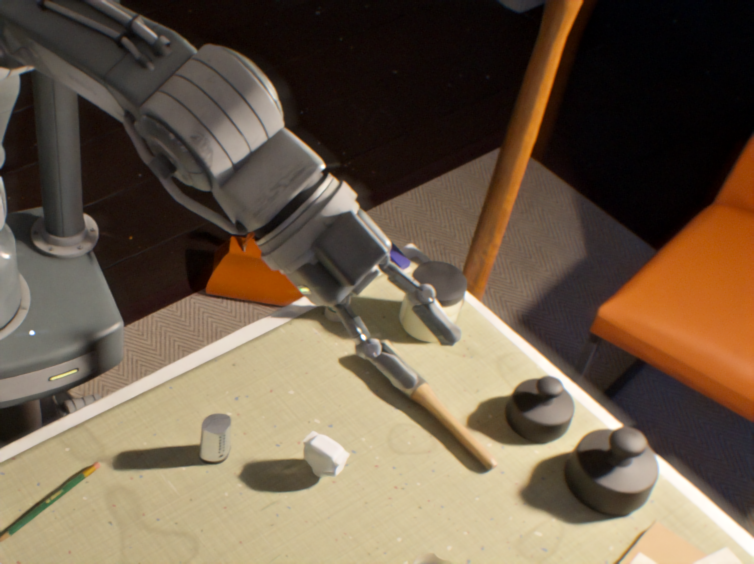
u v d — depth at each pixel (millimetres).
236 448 1202
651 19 3430
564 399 1215
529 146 1226
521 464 1200
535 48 1145
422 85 3184
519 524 1152
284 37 3312
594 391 2483
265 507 1156
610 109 3139
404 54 3276
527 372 1278
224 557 1117
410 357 1291
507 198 1279
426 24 3377
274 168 691
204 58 679
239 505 1157
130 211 2816
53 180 1421
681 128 3094
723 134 3083
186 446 1202
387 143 3016
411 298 737
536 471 1195
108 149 2966
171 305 2609
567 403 1212
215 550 1122
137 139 731
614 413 2445
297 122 3061
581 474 1152
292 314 1329
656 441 2400
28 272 1479
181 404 1238
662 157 3013
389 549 1129
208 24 3343
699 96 3189
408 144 3016
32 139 2982
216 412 1232
